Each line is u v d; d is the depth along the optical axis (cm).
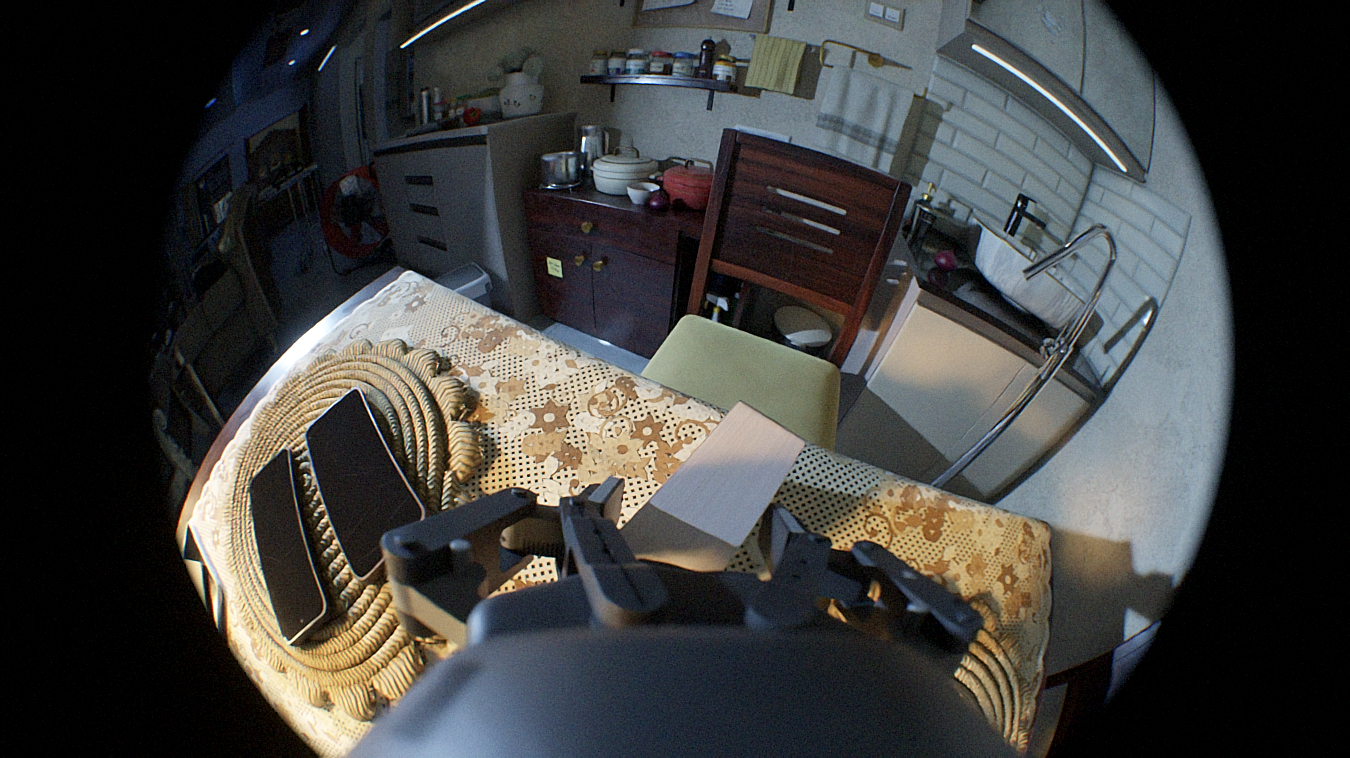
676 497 12.8
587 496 11.9
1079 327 31.0
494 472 19.0
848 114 74.0
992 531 17.8
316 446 14.0
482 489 17.9
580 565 6.0
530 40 93.6
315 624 5.6
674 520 12.0
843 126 76.9
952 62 52.6
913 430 77.3
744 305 100.0
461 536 5.8
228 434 9.8
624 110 106.6
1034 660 7.7
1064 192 53.5
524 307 138.1
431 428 19.2
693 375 64.4
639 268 104.3
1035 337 48.5
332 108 160.8
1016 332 48.6
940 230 88.3
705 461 14.2
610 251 104.6
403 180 113.3
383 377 21.5
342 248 150.8
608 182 97.5
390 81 150.6
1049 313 48.9
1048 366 38.1
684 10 73.5
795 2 61.4
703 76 84.3
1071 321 45.8
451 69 110.4
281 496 9.8
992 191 71.0
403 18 68.4
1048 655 7.2
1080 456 44.1
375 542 11.7
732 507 12.7
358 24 81.5
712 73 87.8
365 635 7.8
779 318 116.5
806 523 19.2
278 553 6.9
